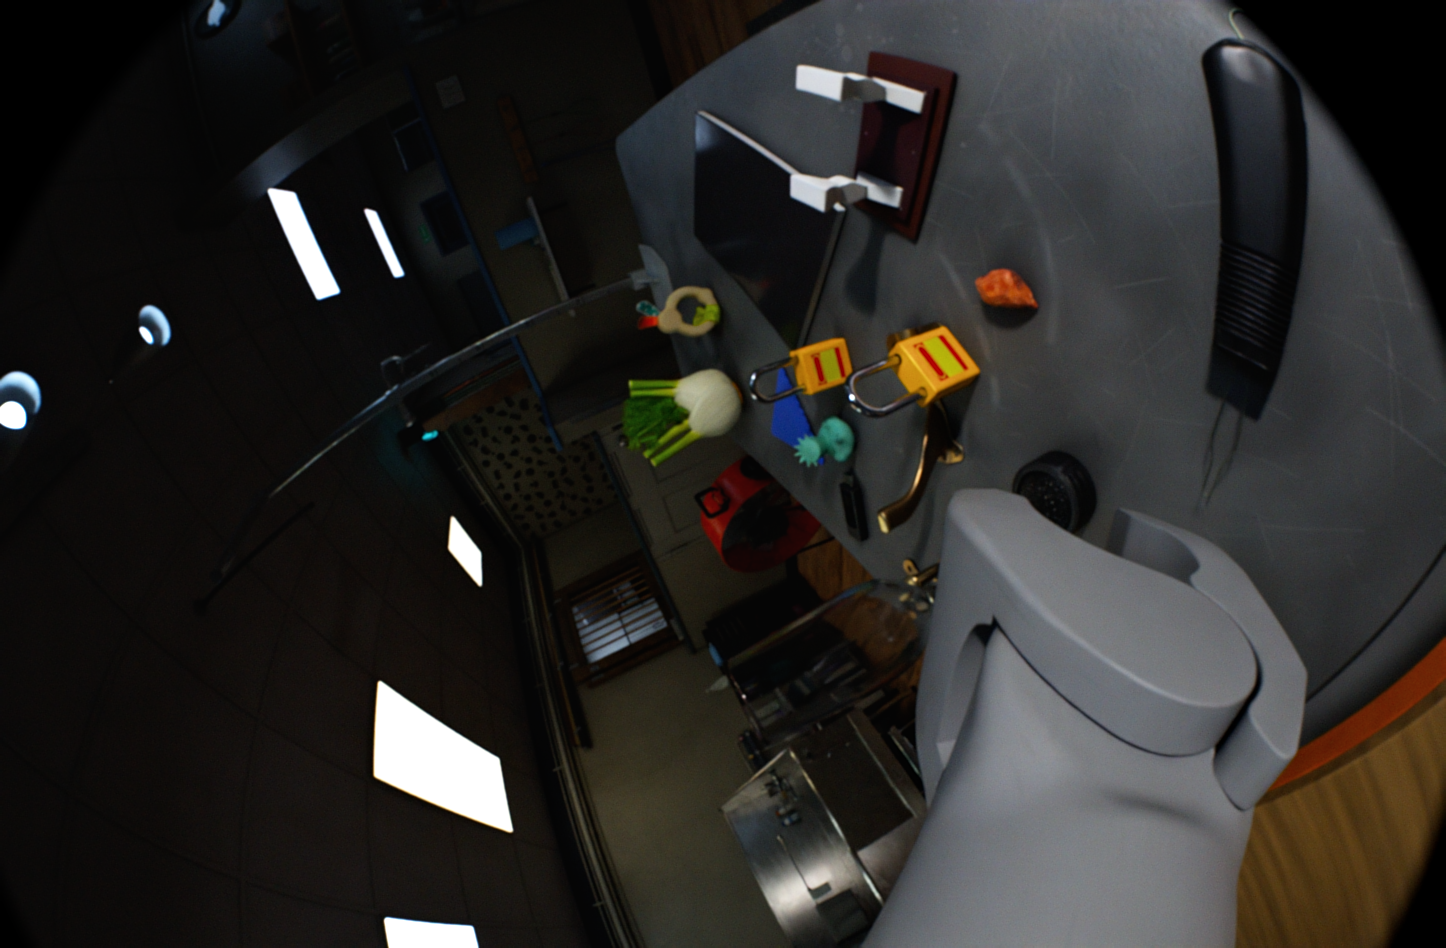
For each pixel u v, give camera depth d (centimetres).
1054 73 5.6
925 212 17.9
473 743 250.9
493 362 379.9
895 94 11.8
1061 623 5.3
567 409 211.3
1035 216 12.2
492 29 76.9
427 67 79.3
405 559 269.7
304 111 61.2
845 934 200.8
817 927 212.3
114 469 48.0
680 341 73.0
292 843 86.8
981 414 23.4
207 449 100.0
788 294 34.4
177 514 80.3
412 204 433.7
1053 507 18.7
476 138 120.6
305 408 185.7
